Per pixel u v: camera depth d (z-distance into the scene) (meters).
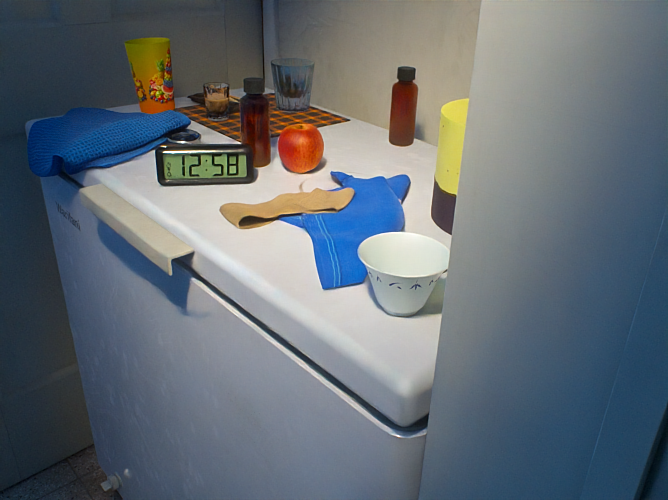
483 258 0.392
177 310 0.833
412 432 0.553
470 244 0.397
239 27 1.444
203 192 0.849
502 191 0.366
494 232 0.379
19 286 1.297
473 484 0.462
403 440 0.550
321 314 0.596
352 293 0.633
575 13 0.304
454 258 0.410
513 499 0.434
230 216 0.759
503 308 0.391
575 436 0.378
